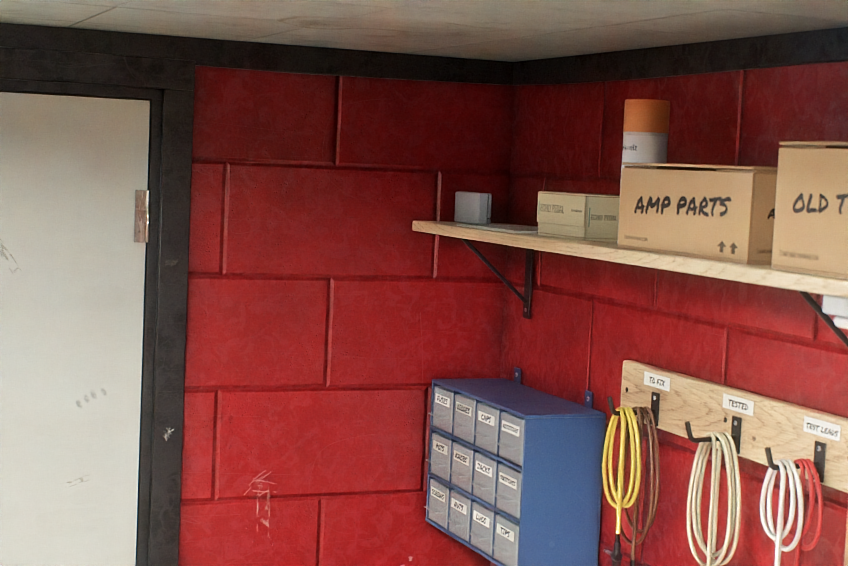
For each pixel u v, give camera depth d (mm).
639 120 2184
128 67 2570
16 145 2527
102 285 2602
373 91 2758
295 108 2705
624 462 2370
